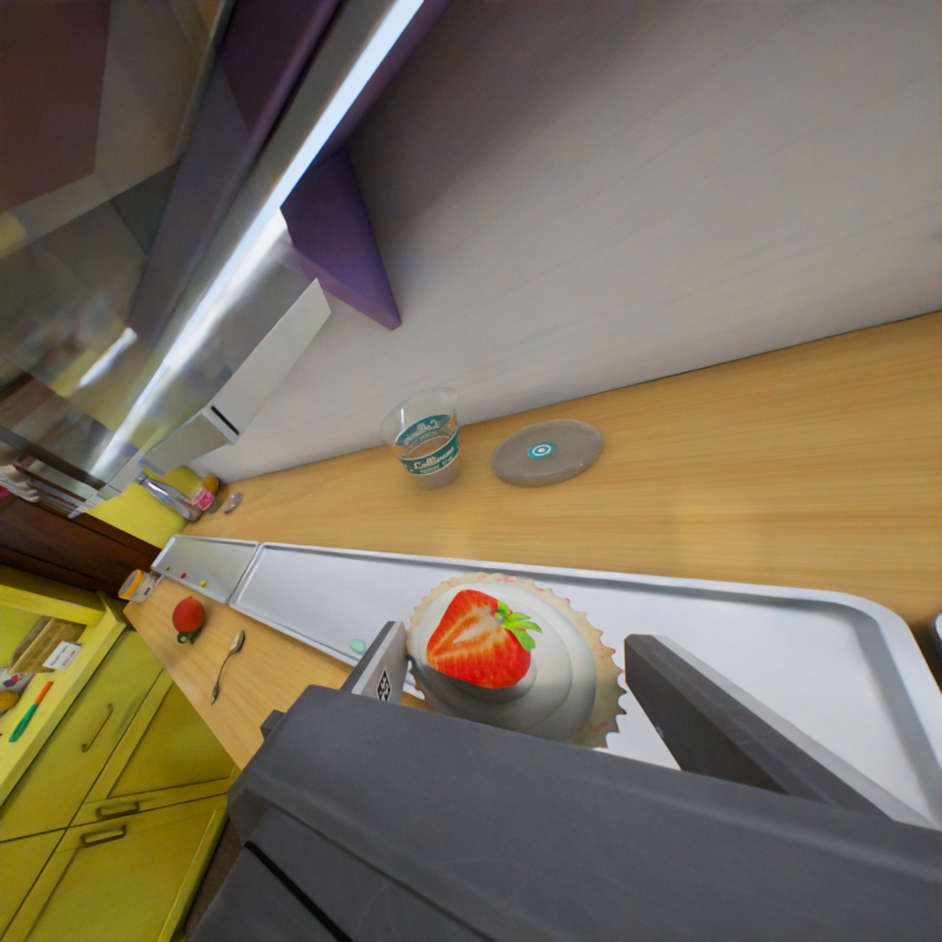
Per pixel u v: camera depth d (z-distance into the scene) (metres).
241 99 0.082
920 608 0.127
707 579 0.170
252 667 0.362
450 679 0.082
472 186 0.200
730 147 0.155
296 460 0.622
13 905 0.622
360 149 0.205
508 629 0.065
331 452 0.546
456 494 0.322
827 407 0.181
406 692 0.235
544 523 0.245
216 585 0.543
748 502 0.178
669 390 0.245
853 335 0.193
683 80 0.145
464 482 0.325
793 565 0.154
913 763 0.107
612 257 0.205
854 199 0.155
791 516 0.164
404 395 0.372
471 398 0.341
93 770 0.723
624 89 0.152
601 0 0.137
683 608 0.167
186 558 0.729
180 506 0.819
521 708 0.072
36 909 0.651
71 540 1.023
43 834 0.654
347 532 0.401
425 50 0.164
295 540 0.471
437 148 0.192
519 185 0.193
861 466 0.159
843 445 0.168
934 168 0.141
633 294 0.217
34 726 0.660
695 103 0.149
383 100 0.183
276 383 0.059
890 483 0.150
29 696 0.823
